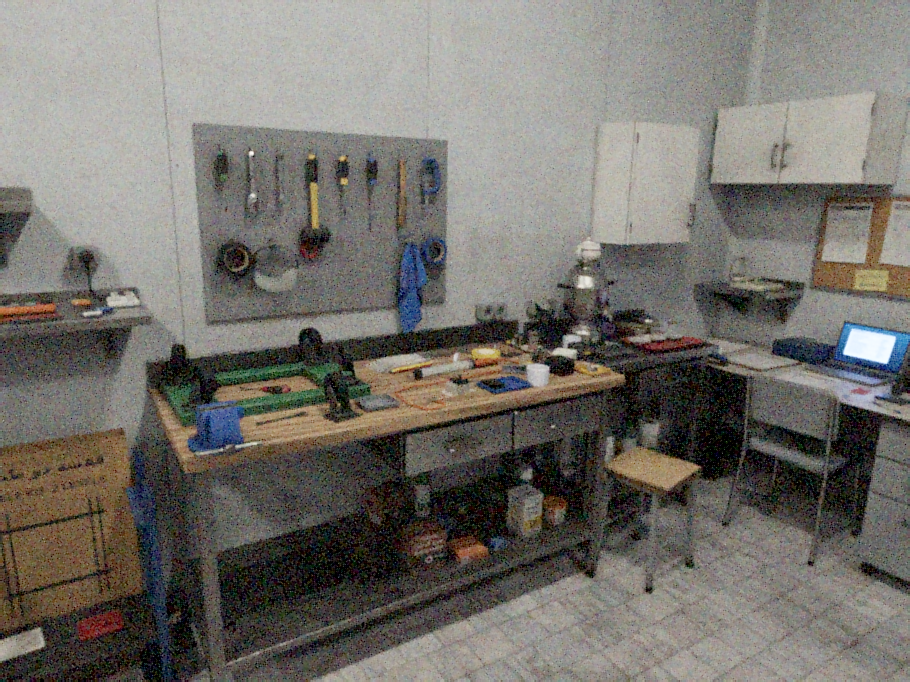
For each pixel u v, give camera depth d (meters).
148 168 2.061
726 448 3.671
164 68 2.028
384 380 2.337
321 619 2.049
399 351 2.682
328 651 2.214
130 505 1.952
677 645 2.275
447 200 2.682
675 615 2.438
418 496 2.686
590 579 2.656
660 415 3.615
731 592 2.586
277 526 2.571
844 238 3.233
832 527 3.113
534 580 2.643
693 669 2.161
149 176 2.068
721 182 3.456
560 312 3.159
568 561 2.784
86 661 1.846
